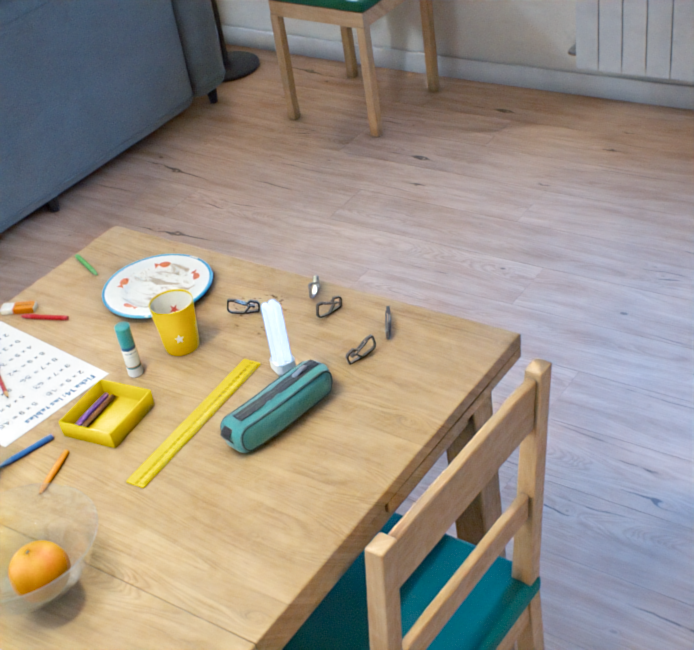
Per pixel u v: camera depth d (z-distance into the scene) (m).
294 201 3.917
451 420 1.794
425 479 2.777
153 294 2.160
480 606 1.844
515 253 3.483
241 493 1.714
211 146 4.321
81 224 3.991
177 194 4.067
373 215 3.773
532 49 4.244
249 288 2.143
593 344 3.092
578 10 3.928
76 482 1.786
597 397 2.924
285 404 1.789
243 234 3.793
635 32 3.859
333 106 4.442
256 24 4.924
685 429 2.792
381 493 1.673
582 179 3.761
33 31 3.774
